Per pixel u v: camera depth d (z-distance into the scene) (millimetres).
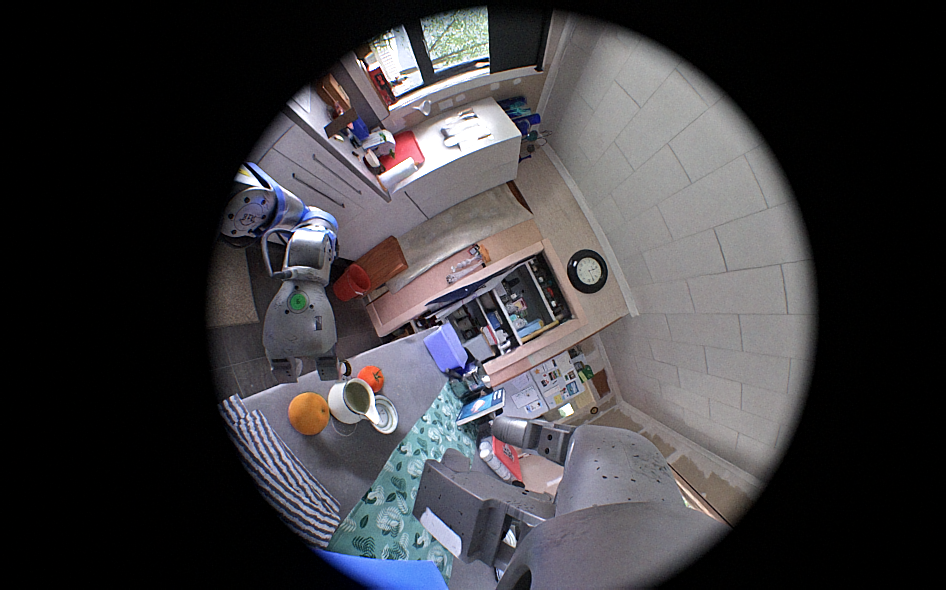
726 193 596
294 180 510
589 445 58
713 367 1106
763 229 491
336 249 232
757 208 477
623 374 2619
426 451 465
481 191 1697
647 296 1597
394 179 998
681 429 1677
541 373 2200
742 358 833
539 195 1755
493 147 1161
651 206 1115
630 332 2082
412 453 412
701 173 666
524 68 876
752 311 699
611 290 1845
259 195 95
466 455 644
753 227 539
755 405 753
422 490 56
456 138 1080
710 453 1243
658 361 1778
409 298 1757
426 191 1305
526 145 1710
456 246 1766
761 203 446
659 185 963
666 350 1607
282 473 118
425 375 702
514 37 592
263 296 657
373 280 1589
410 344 707
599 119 1012
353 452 263
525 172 1732
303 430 174
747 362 797
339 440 250
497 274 1780
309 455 179
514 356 1818
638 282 1633
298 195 593
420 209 1448
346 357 1215
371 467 279
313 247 152
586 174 1506
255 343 544
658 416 2082
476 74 844
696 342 1222
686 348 1348
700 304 1079
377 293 2039
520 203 1776
